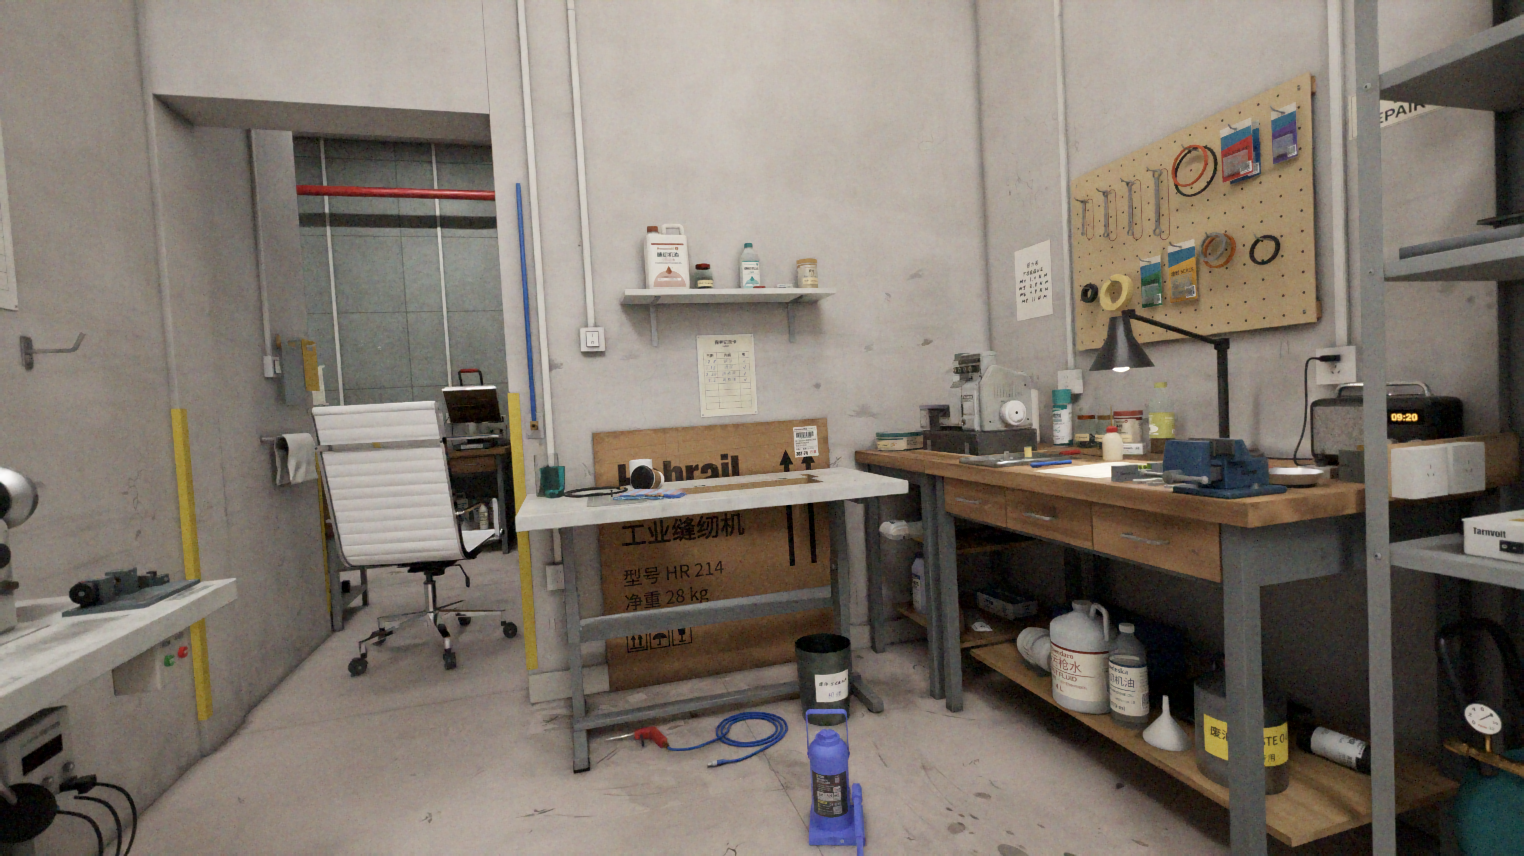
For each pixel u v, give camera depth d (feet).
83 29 6.020
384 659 9.762
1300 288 5.495
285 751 7.146
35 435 5.177
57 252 5.531
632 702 7.875
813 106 8.859
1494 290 4.409
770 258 8.738
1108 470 5.532
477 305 18.549
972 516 6.599
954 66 9.421
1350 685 5.391
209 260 7.944
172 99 7.031
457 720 7.657
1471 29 4.435
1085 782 5.796
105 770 5.687
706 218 8.495
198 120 7.536
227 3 7.048
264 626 8.718
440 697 8.317
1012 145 8.917
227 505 7.987
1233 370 6.168
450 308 18.362
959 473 6.641
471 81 7.712
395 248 17.961
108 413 6.019
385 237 17.890
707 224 8.500
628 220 8.230
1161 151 6.664
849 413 9.088
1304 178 5.412
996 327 9.492
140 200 6.691
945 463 6.878
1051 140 8.218
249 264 8.970
